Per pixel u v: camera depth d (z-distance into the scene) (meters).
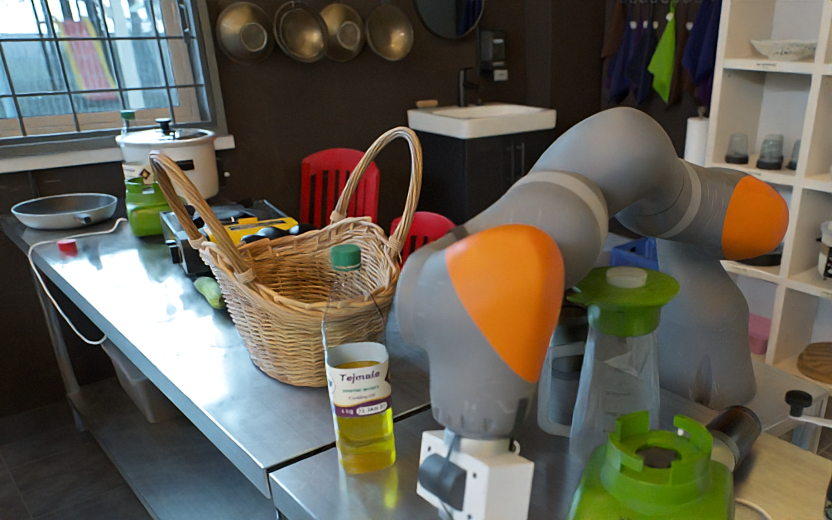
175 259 1.644
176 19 2.495
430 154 3.083
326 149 2.930
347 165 2.741
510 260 0.652
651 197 1.048
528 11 3.362
